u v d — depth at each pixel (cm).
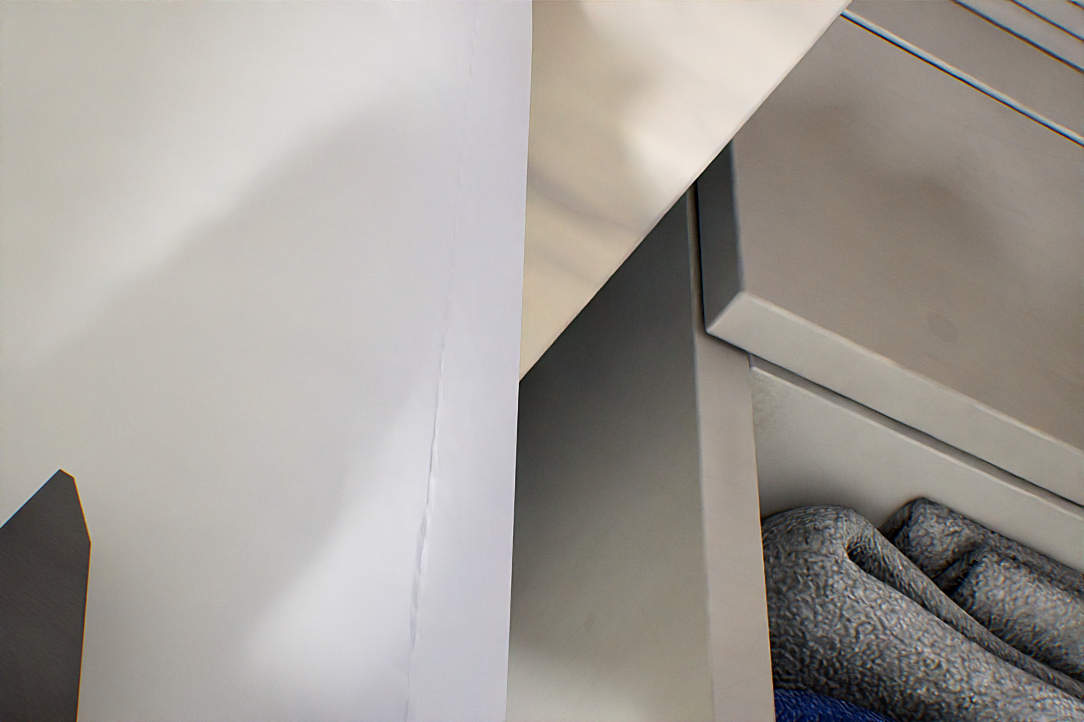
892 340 55.7
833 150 60.6
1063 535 59.5
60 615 14.5
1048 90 71.5
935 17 70.3
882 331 55.7
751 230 55.4
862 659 55.8
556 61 40.6
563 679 53.2
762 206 56.5
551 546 57.2
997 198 64.2
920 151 63.5
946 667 55.3
